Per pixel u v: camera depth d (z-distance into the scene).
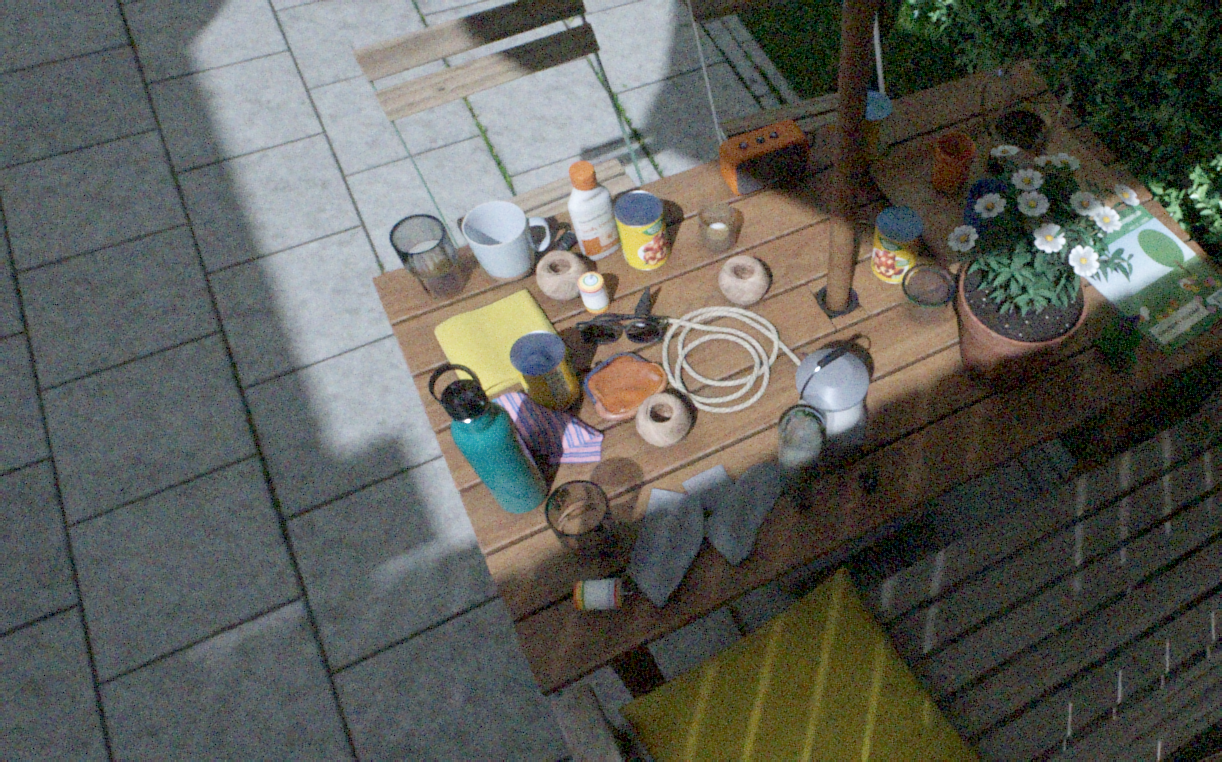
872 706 1.268
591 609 1.117
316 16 2.685
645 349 1.348
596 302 1.333
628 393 1.276
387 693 1.760
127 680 1.728
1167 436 1.688
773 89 2.698
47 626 1.765
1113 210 1.085
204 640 1.781
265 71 2.556
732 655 1.305
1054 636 1.942
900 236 1.355
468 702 1.766
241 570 1.852
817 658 1.297
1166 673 1.486
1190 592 1.537
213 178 2.348
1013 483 2.117
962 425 1.319
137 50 2.550
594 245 1.374
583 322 1.311
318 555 1.882
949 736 1.285
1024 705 1.429
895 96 2.702
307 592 1.843
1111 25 2.126
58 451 1.943
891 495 1.253
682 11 2.845
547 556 1.166
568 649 1.110
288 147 2.424
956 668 1.436
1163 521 2.043
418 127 2.502
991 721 1.401
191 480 1.941
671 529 1.194
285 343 2.125
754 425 1.288
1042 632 1.478
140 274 2.183
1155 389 1.609
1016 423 1.329
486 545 1.165
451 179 2.418
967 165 1.481
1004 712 1.409
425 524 1.937
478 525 1.178
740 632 1.885
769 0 1.759
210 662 1.758
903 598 1.486
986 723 1.399
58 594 1.796
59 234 2.219
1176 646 1.487
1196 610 1.521
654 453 1.252
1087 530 1.577
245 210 2.307
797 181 1.529
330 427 2.028
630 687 1.409
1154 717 1.149
